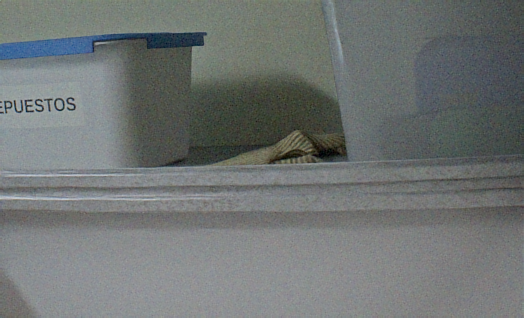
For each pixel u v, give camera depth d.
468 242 0.710
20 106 1.215
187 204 0.772
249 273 0.783
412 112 1.341
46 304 0.863
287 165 0.766
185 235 0.806
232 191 0.763
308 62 1.407
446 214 0.717
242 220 0.785
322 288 0.757
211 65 1.473
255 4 1.442
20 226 0.874
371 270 0.741
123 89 1.163
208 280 0.798
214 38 1.471
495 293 0.701
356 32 1.376
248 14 1.447
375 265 0.740
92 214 0.842
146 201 0.787
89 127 1.175
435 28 1.327
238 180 0.754
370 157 1.152
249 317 0.783
